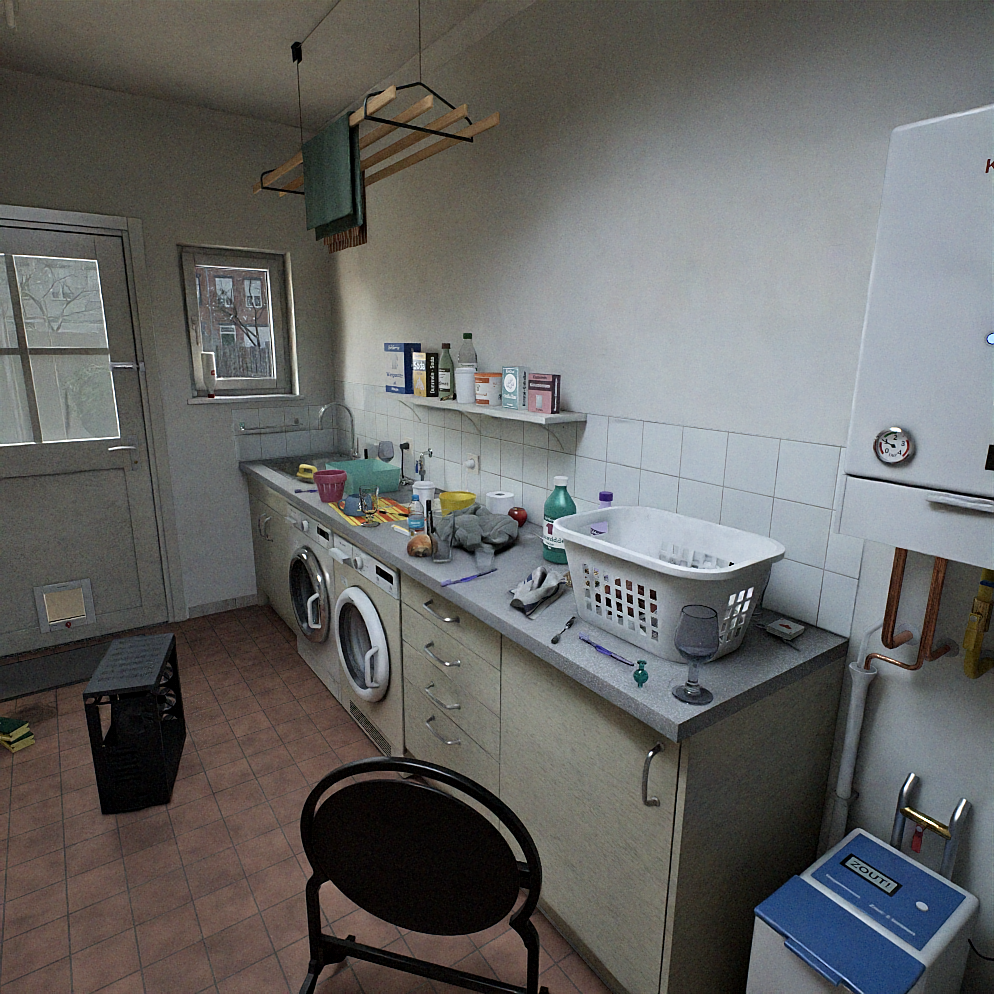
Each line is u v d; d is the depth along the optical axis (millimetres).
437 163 2706
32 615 3317
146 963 1667
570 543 1551
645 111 1799
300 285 3746
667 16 1701
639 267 1888
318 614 2794
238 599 3897
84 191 3080
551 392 2114
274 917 1803
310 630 2965
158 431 3448
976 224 968
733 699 1262
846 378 1443
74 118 3005
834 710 1543
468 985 1431
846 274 1414
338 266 3702
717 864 1359
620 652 1438
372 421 3579
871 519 1150
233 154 3413
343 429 3949
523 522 2404
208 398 3573
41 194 2991
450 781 1313
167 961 1673
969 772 1341
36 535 3258
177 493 3586
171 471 3546
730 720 1271
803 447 1541
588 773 1466
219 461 3681
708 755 1249
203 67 2767
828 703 1516
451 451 2910
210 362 3542
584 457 2184
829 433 1490
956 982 1304
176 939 1735
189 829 2127
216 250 3568
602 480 2126
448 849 1333
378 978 1632
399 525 2433
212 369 3558
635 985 1426
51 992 1591
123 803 2194
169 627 3633
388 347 2988
